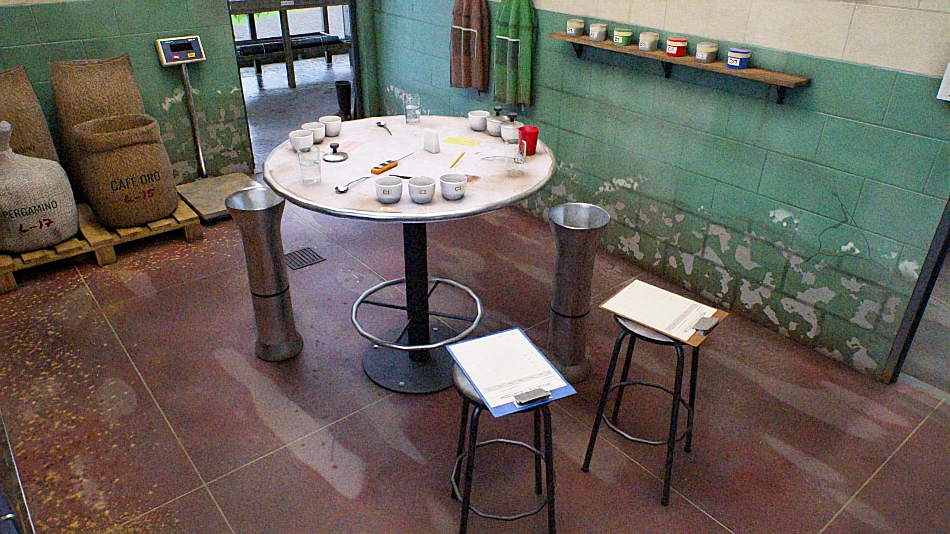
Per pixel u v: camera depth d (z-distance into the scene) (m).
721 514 2.121
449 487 2.207
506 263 3.567
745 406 2.576
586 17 3.321
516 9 3.574
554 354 2.670
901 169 2.417
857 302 2.688
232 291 3.287
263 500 2.152
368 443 2.381
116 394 2.601
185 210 3.780
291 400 2.580
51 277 3.390
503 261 3.586
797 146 2.688
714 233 3.116
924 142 2.334
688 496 2.184
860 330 2.713
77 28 3.698
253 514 2.103
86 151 3.350
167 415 2.499
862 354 2.736
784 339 2.972
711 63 2.774
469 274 3.459
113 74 3.677
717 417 2.519
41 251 3.330
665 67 3.055
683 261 3.305
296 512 2.111
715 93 2.899
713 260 3.166
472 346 1.845
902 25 2.280
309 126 2.520
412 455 2.332
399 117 2.809
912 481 2.250
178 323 3.037
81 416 2.490
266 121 5.773
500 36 3.712
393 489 2.197
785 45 2.605
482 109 4.169
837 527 2.081
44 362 2.774
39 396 2.586
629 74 3.222
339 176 2.209
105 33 3.792
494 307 3.182
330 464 2.291
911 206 2.428
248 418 2.489
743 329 3.039
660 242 3.383
